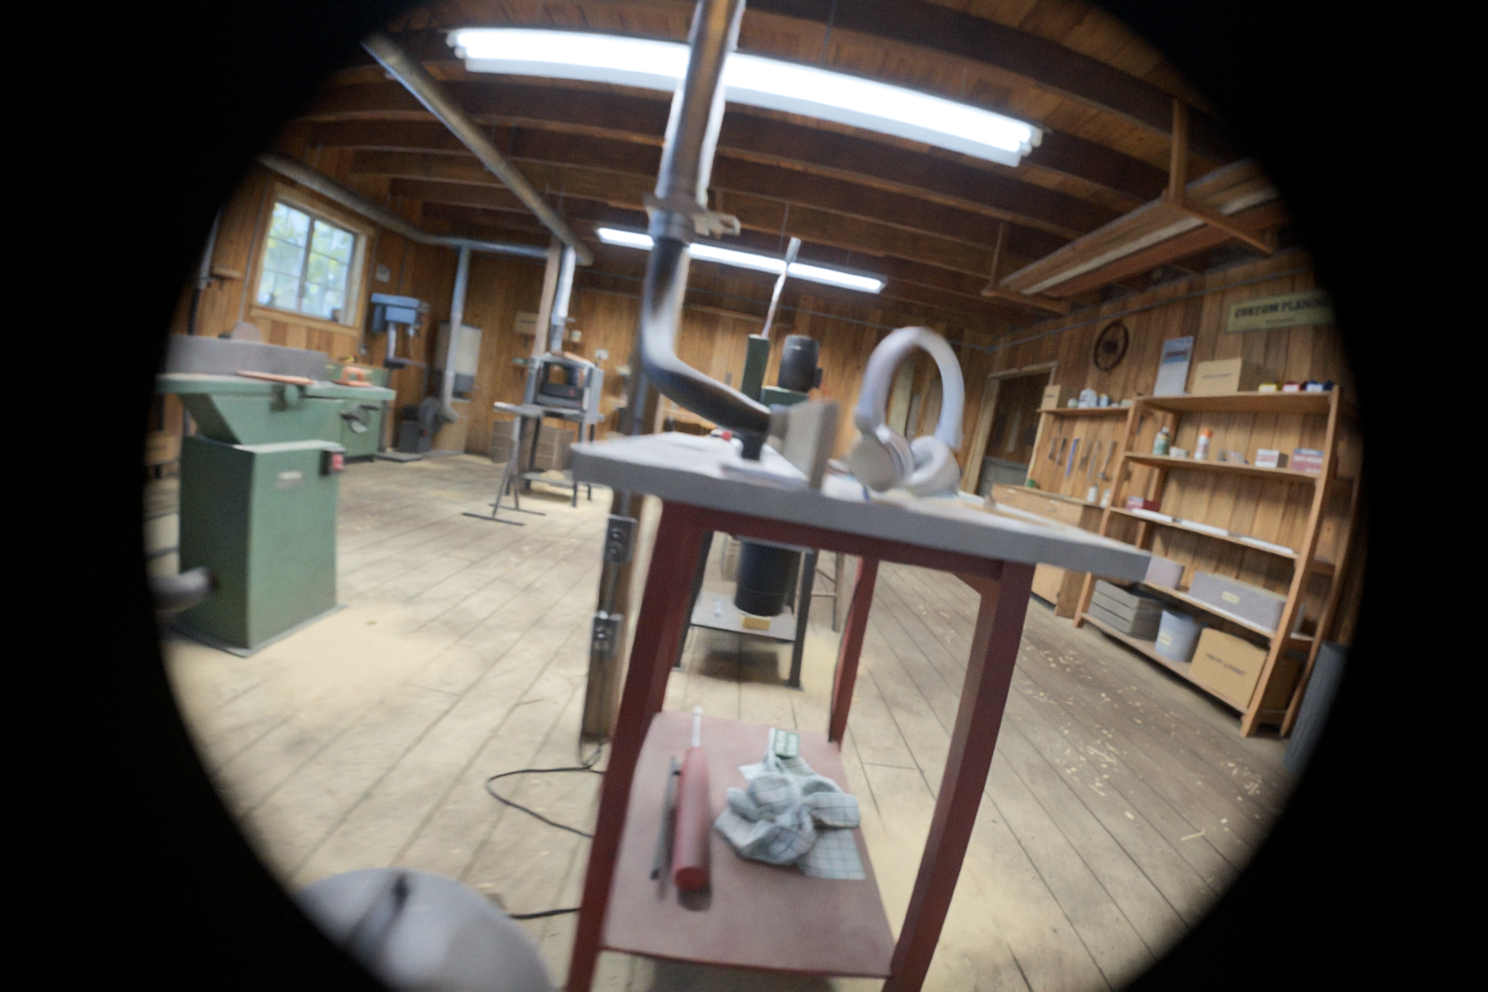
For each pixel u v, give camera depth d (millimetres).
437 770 1200
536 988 446
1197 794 1611
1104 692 2458
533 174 4153
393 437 5502
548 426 6493
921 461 653
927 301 5573
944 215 3718
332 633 1677
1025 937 995
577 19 2297
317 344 4267
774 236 4861
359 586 2100
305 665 1458
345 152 3943
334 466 1688
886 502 533
